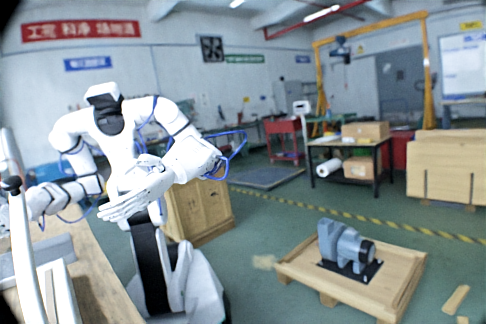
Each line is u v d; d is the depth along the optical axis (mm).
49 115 3999
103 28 4462
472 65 3899
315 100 9327
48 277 510
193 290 1170
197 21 5848
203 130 6037
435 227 1925
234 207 3113
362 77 8197
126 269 2093
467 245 1609
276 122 4582
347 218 2372
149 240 1079
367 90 8195
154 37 5182
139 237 1074
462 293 1214
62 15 3959
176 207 2120
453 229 1837
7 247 862
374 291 1297
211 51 6083
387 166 3294
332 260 1543
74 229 977
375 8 5889
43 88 3896
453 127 4526
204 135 6181
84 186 1004
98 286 577
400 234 1944
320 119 3883
